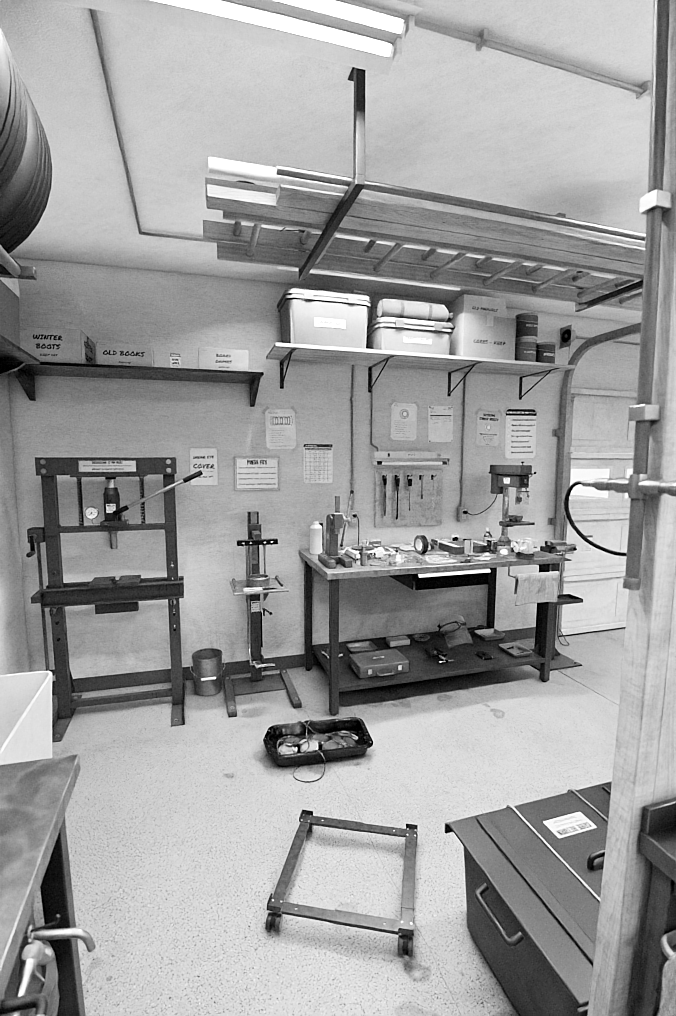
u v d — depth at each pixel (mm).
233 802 2183
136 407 3129
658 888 839
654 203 736
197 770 2411
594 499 4225
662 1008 735
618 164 1927
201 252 2804
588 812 1600
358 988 1388
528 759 2502
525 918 1220
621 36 1323
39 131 1231
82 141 1794
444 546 3463
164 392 3167
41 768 999
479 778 2353
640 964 874
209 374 2945
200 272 3107
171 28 1312
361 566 2969
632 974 911
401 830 1924
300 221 1812
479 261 2391
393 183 2095
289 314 2957
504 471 3578
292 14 1220
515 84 1516
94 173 2003
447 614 3969
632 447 4303
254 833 1998
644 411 771
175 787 2281
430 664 3265
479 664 3262
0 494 2731
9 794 917
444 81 1510
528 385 3952
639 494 791
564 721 2869
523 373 3751
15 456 2960
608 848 903
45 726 1477
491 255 2062
